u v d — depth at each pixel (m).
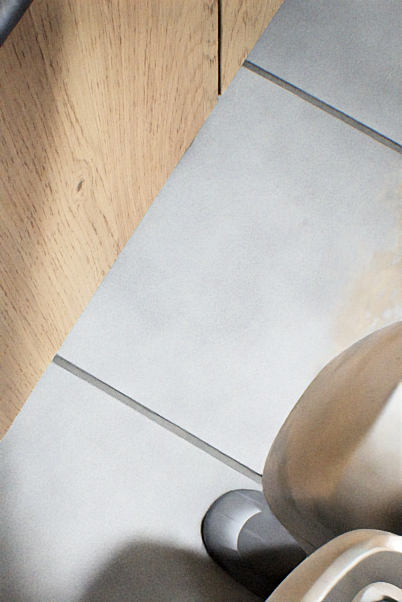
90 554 1.253
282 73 1.311
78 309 1.059
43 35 0.680
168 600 1.244
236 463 1.261
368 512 0.565
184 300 1.283
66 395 1.274
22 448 1.269
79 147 0.838
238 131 1.304
